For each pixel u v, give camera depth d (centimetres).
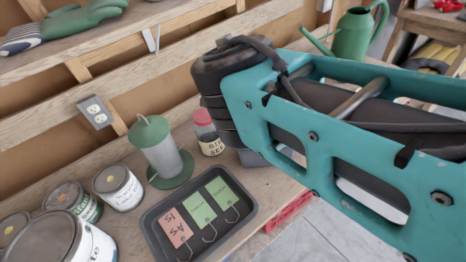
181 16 74.5
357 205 11.8
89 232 54.6
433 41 207.3
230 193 72.3
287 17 115.4
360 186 11.7
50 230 52.4
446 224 7.7
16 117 60.8
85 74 66.9
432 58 188.6
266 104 13.1
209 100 18.9
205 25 90.9
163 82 93.7
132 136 64.5
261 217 66.6
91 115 70.0
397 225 10.5
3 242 59.1
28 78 66.6
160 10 49.6
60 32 45.1
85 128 84.9
